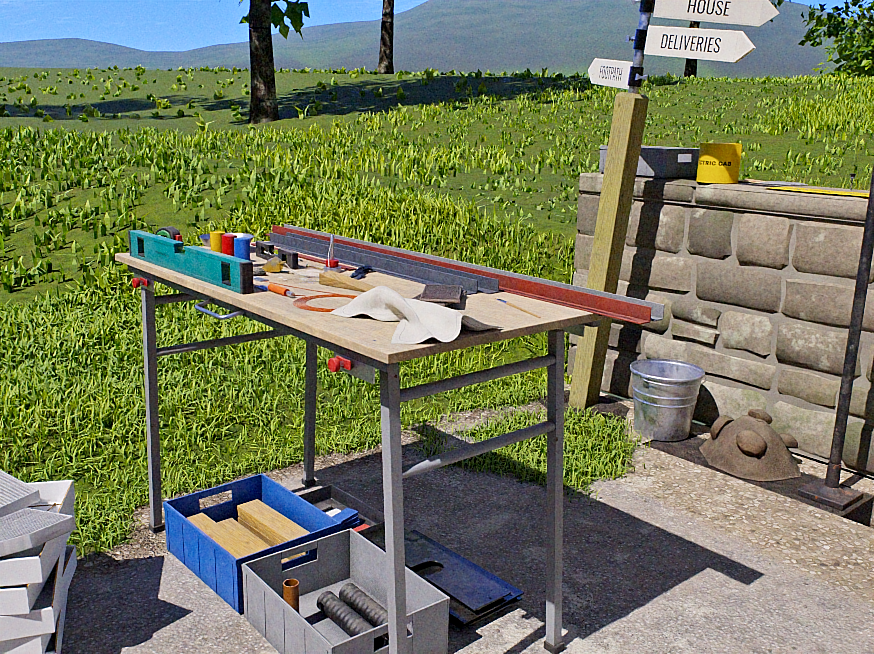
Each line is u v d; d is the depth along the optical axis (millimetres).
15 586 1810
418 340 1432
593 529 2501
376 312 1596
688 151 3484
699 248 3293
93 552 2301
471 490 2742
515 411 3492
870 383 2883
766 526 2547
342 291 1835
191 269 1945
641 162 3489
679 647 1949
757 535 2490
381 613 1952
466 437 3195
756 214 3103
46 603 1852
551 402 1806
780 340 3086
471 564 2215
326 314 1621
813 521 2587
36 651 1754
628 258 3557
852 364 2641
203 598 2097
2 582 1706
